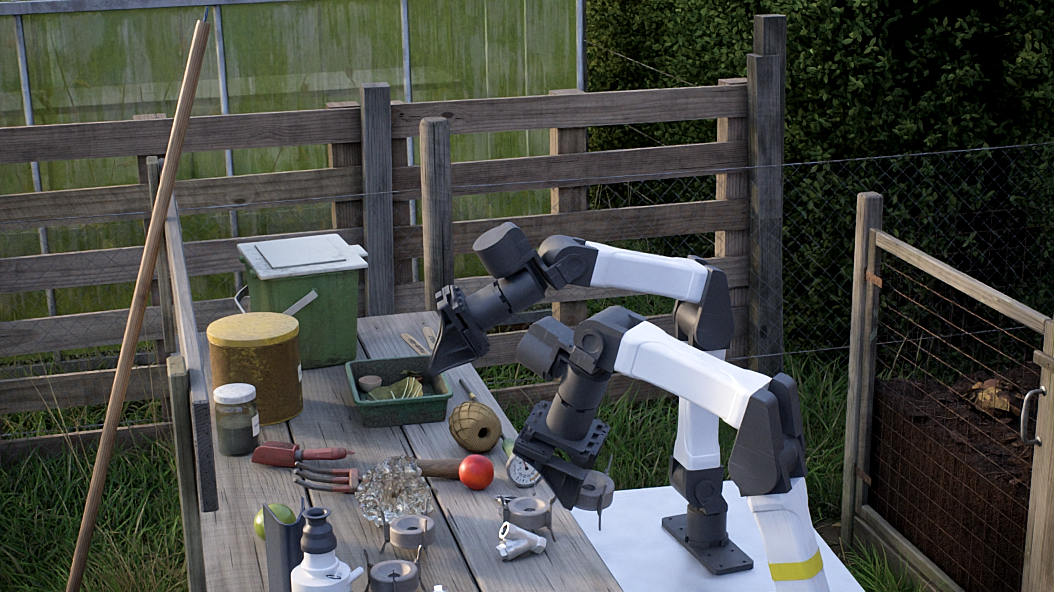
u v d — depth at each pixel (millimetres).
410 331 3240
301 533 2064
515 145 8942
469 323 2180
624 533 2482
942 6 4719
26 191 5384
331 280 2973
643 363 1873
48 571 3579
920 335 5042
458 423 2582
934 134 4768
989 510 3390
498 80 9622
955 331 5598
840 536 4100
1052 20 4648
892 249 3645
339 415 2785
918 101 4821
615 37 6797
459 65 10602
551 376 1973
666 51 6437
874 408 3886
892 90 4854
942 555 3618
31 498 4179
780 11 4950
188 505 1892
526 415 4731
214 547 2283
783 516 1828
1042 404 3081
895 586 3628
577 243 2202
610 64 7025
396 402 2703
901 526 3804
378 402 2696
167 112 9737
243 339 2692
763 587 2299
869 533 3912
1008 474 3347
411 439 2670
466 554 2248
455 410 2613
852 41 4875
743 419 1800
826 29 4763
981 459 3444
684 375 1851
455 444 2645
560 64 7954
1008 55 4823
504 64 9210
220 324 2776
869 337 3808
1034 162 4849
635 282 2236
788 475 1819
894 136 4895
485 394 2874
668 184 6239
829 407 4823
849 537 4014
